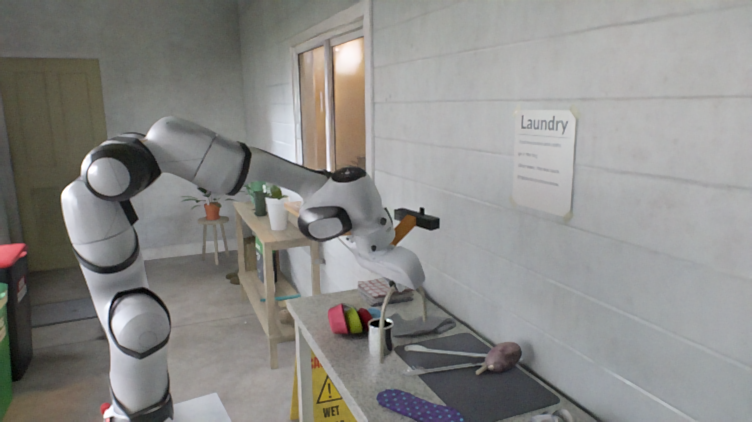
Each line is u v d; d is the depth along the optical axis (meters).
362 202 1.031
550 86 1.197
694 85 0.877
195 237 5.507
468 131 1.533
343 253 2.749
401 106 1.940
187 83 5.209
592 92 1.083
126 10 4.892
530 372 1.359
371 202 1.040
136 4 4.915
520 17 1.274
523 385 1.260
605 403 1.125
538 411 1.158
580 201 1.142
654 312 0.990
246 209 3.827
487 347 1.457
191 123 0.991
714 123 0.851
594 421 1.015
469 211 1.565
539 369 1.323
